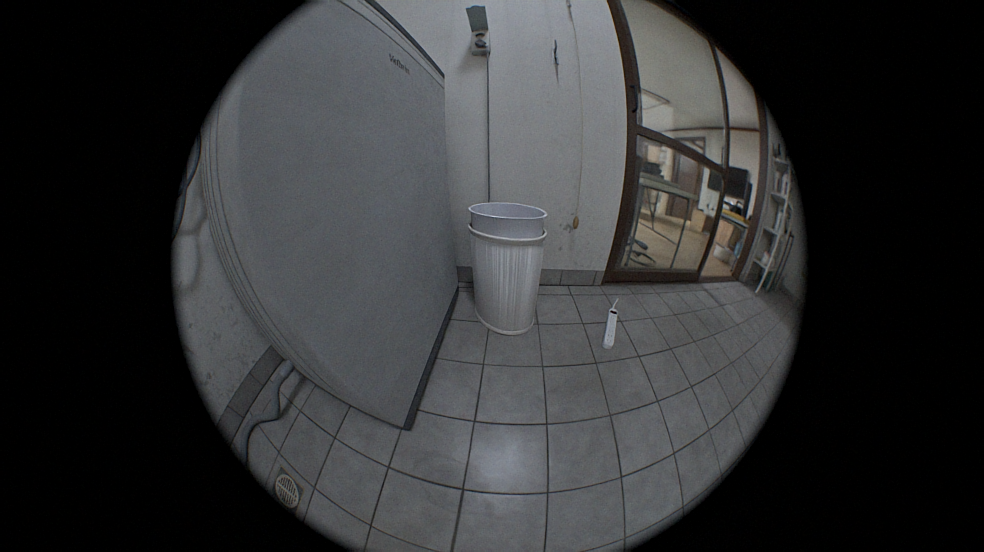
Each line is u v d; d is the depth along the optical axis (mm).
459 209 809
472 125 625
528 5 267
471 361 571
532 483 222
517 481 231
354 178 210
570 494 175
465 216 823
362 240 246
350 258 222
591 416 360
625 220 758
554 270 905
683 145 490
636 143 569
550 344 620
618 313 719
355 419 330
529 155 666
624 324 655
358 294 239
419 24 341
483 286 625
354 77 135
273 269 101
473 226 581
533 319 713
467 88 542
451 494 197
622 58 349
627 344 561
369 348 252
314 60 61
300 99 78
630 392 390
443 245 631
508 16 321
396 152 302
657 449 193
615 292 858
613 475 185
